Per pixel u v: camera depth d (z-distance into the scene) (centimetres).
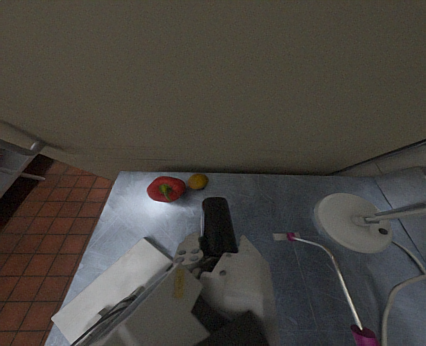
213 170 54.2
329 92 19.9
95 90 20.1
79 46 14.9
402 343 24.5
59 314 23.4
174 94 20.6
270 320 6.8
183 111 23.9
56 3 11.9
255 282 7.8
